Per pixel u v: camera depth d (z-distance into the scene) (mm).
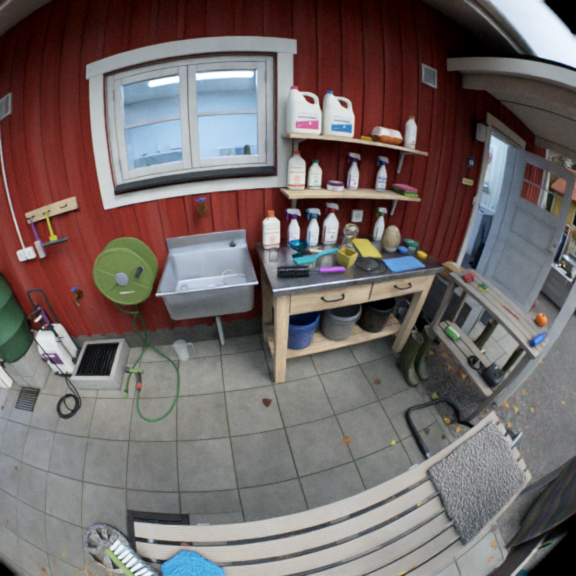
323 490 1017
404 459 1103
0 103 525
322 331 1810
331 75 1098
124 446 1164
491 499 312
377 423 1360
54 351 1350
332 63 1050
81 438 1120
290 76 1067
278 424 1410
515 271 2046
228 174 1308
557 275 2086
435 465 510
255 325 2056
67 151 986
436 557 226
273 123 1249
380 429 1319
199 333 1979
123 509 789
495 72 723
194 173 1300
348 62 1041
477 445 515
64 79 710
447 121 1325
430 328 1615
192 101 1077
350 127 1191
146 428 1310
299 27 884
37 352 1408
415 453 1119
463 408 1308
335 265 1361
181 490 987
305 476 1104
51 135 884
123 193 1249
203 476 1085
